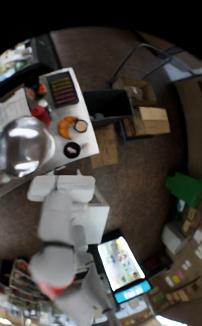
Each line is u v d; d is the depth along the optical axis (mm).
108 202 1737
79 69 564
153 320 1791
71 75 243
